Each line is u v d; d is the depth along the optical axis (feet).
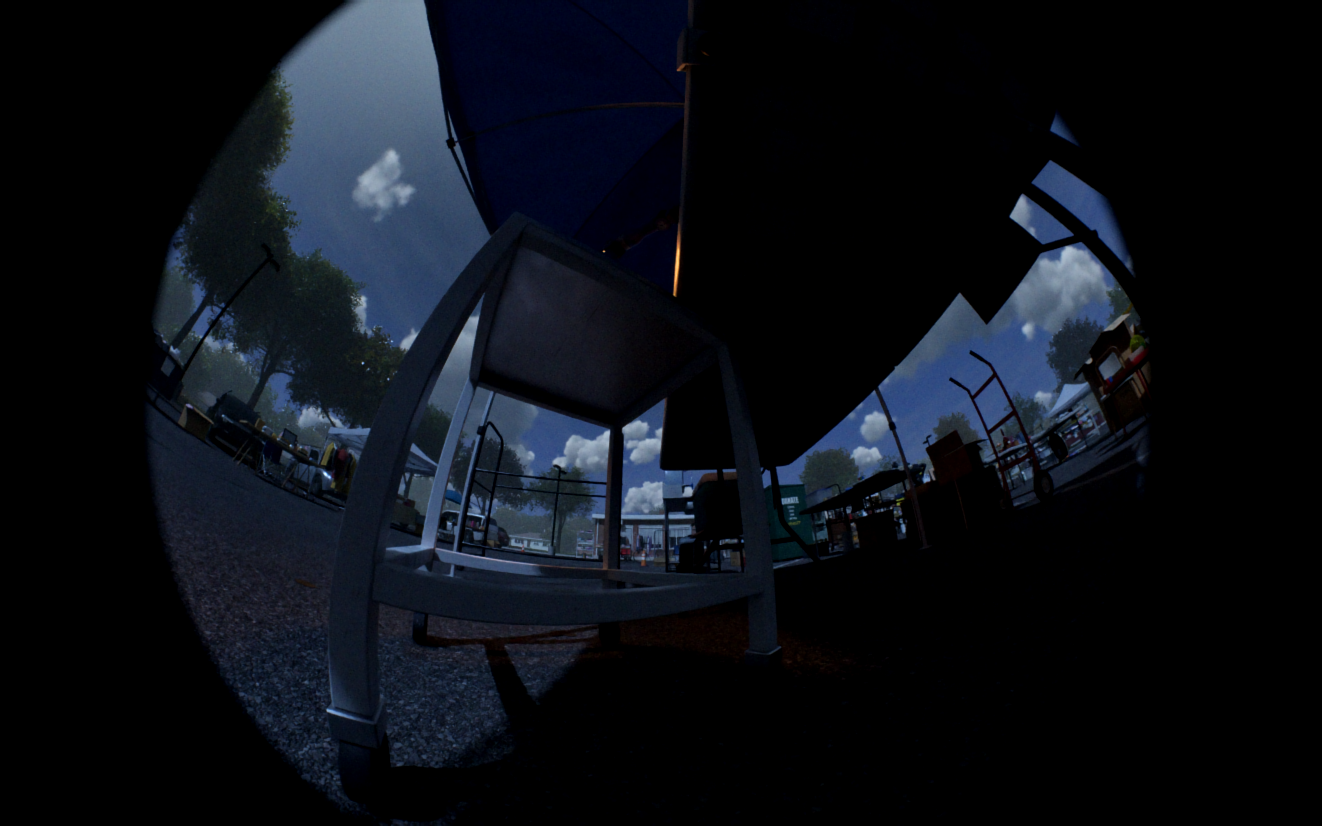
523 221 1.041
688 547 8.472
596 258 1.250
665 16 1.939
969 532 3.069
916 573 2.162
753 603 0.984
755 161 0.977
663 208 6.114
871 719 0.384
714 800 0.246
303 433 95.595
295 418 90.161
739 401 1.465
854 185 0.920
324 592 0.908
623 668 1.280
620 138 4.776
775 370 2.464
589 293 1.467
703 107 0.745
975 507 3.296
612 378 2.170
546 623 0.510
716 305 1.844
